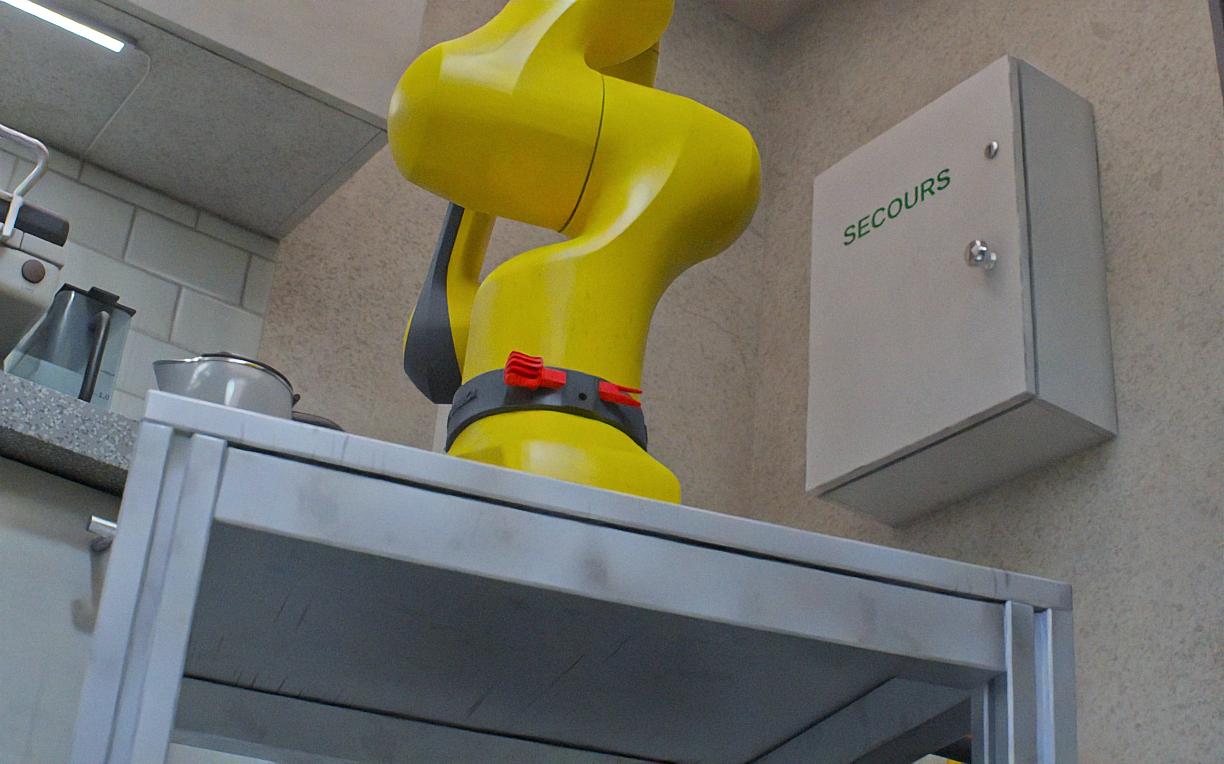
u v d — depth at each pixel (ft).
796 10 9.034
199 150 6.281
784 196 8.560
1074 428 6.098
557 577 2.555
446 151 3.559
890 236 6.863
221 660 3.389
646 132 3.638
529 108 3.569
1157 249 6.305
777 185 8.650
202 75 5.883
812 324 7.087
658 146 3.633
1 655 3.659
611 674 3.268
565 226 3.722
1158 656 5.604
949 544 6.663
